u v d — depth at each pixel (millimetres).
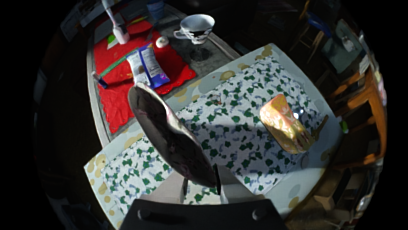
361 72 292
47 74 1111
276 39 1292
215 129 267
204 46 446
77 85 763
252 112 278
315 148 256
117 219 204
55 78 1222
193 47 444
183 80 400
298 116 260
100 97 388
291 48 1167
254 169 245
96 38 504
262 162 249
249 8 902
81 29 649
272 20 1330
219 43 452
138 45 455
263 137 263
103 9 667
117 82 403
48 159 684
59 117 992
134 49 445
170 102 283
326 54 1149
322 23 717
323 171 239
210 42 453
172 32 474
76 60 741
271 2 1676
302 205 209
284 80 304
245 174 243
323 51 1166
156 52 438
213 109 278
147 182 235
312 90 301
